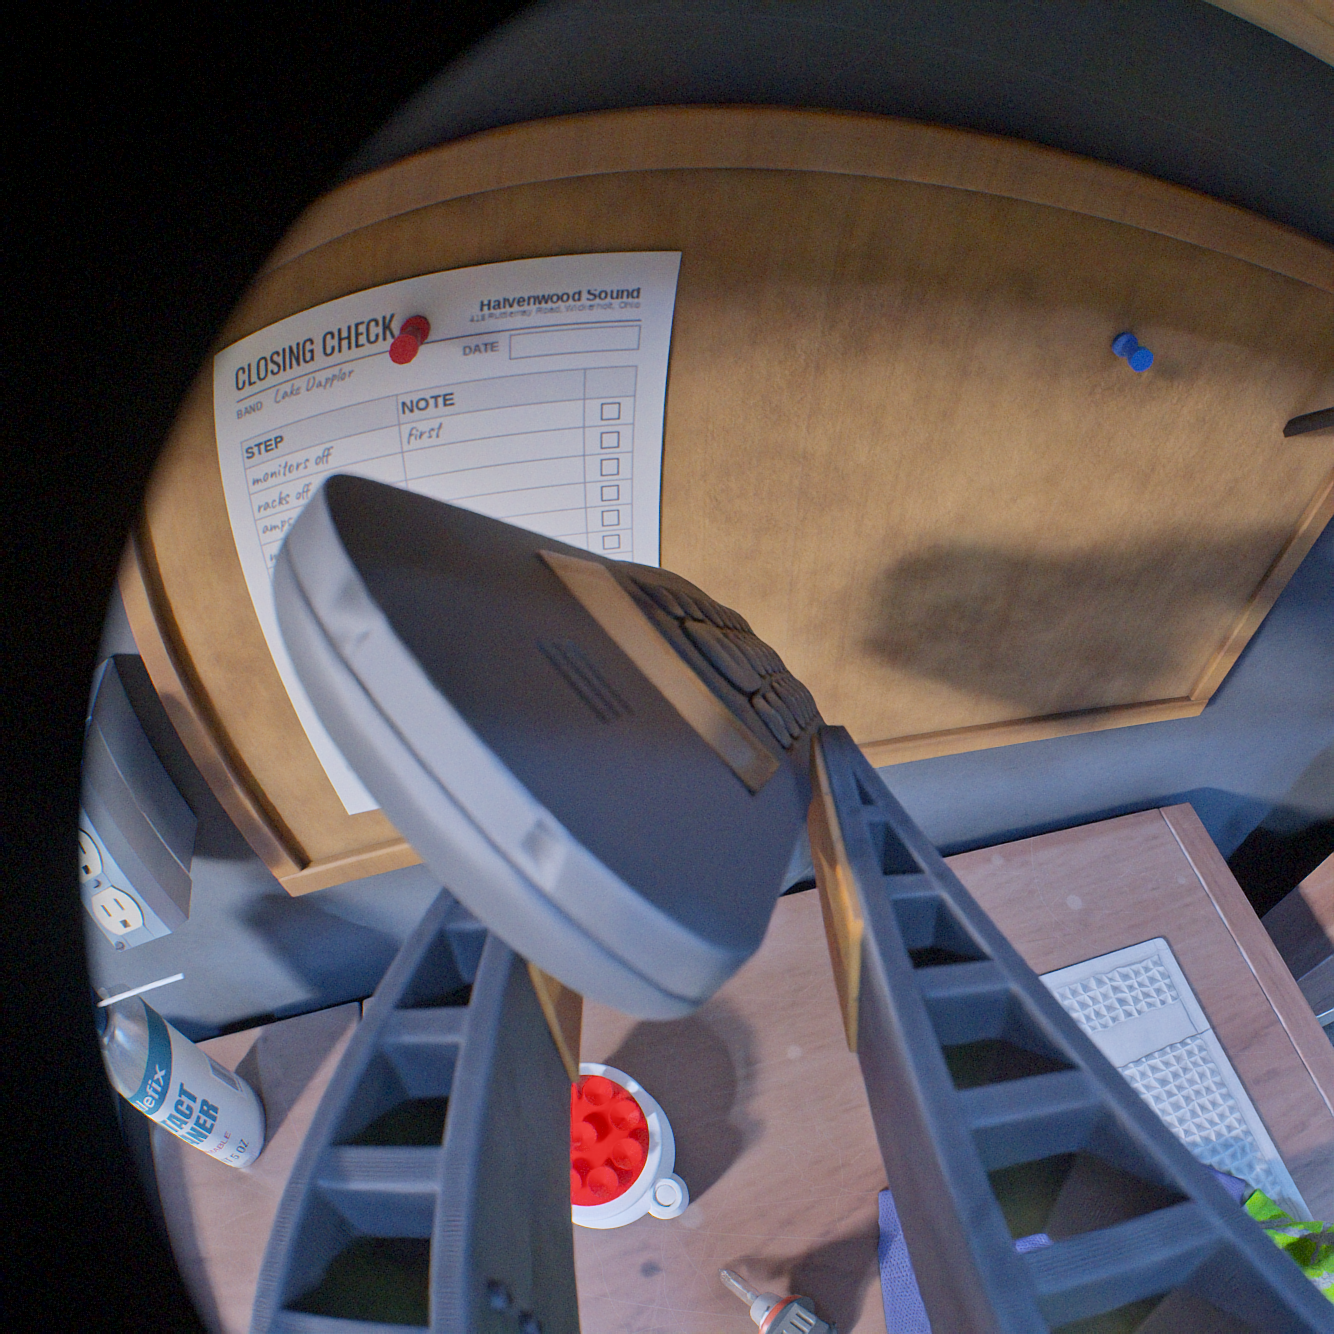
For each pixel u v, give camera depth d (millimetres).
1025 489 257
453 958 57
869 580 261
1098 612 339
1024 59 129
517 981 56
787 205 136
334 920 249
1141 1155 57
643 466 178
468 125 72
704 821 54
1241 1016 470
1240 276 209
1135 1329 63
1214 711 501
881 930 71
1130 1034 433
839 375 187
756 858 60
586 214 110
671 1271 281
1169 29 130
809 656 278
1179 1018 450
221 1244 156
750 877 56
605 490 177
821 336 173
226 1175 180
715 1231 299
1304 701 552
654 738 55
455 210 87
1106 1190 63
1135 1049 428
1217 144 171
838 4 97
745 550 223
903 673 314
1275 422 278
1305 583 414
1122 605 342
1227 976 483
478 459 145
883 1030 67
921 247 163
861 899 74
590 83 84
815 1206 323
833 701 307
